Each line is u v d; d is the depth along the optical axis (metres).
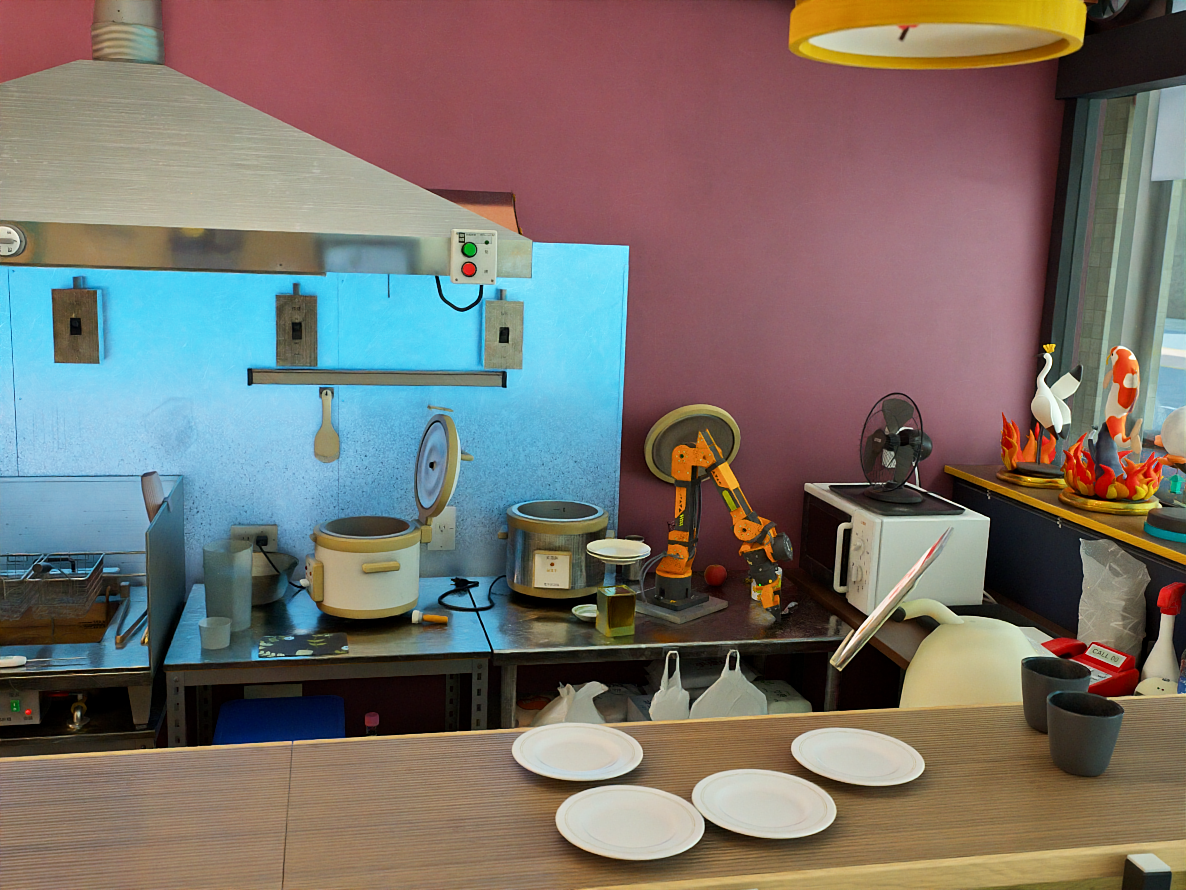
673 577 3.058
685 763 1.442
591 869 1.191
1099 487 2.988
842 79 3.303
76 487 3.049
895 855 1.242
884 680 3.675
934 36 0.975
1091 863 1.268
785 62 3.260
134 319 3.013
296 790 1.336
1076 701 1.499
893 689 3.687
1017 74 3.413
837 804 1.351
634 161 3.218
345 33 3.002
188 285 3.027
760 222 3.326
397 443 3.214
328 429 3.135
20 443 3.008
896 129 3.364
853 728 1.567
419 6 3.029
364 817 1.280
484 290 3.191
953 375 3.540
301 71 2.996
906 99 3.354
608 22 3.138
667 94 3.206
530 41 3.103
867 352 3.466
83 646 2.669
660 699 2.815
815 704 3.637
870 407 3.500
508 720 2.810
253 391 3.108
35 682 2.518
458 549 3.304
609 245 3.243
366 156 3.066
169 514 2.838
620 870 1.191
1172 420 2.726
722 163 3.272
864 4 0.810
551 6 3.099
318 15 2.981
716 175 3.275
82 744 2.572
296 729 2.859
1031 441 3.441
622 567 3.346
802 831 1.251
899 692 2.888
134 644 2.693
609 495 3.371
